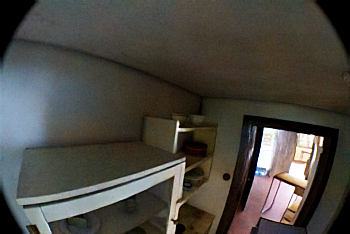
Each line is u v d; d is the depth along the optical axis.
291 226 0.745
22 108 0.301
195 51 0.461
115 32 0.349
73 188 0.233
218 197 1.389
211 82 0.868
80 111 0.532
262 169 4.677
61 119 0.460
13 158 0.266
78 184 0.255
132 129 0.808
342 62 0.165
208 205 1.456
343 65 0.172
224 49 0.407
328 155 0.705
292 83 0.525
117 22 0.296
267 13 0.186
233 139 1.320
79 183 0.260
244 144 1.241
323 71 0.286
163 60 0.588
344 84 0.255
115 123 0.703
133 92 0.774
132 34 0.367
